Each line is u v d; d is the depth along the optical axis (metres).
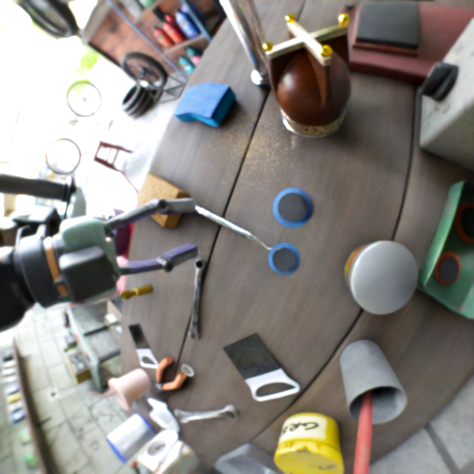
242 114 0.212
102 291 0.074
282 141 0.188
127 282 0.331
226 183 0.222
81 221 0.077
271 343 0.193
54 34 0.608
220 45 0.233
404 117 0.117
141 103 1.594
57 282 0.059
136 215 0.112
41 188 0.245
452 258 0.096
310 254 0.176
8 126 2.894
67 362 0.868
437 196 0.108
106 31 0.821
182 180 0.257
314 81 0.099
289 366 0.181
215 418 0.232
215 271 0.229
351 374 0.110
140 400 0.356
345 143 0.155
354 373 0.107
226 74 0.225
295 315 0.181
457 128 0.063
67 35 0.649
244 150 0.211
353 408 0.093
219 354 0.227
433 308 0.108
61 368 0.873
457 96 0.052
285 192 0.187
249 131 0.207
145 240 0.298
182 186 0.257
